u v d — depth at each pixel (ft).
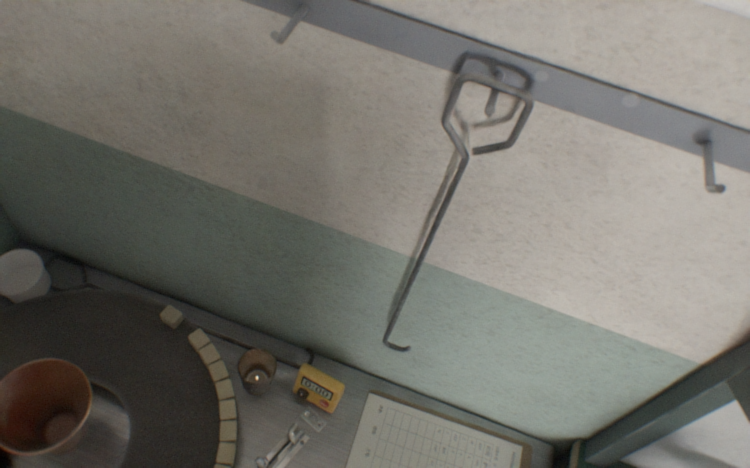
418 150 2.215
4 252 3.960
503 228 2.388
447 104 1.840
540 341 2.925
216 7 2.019
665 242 2.159
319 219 2.757
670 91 1.711
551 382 3.193
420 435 3.669
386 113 2.129
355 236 2.765
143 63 2.348
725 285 2.224
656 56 1.646
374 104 2.115
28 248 4.028
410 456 3.591
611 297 2.493
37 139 3.036
